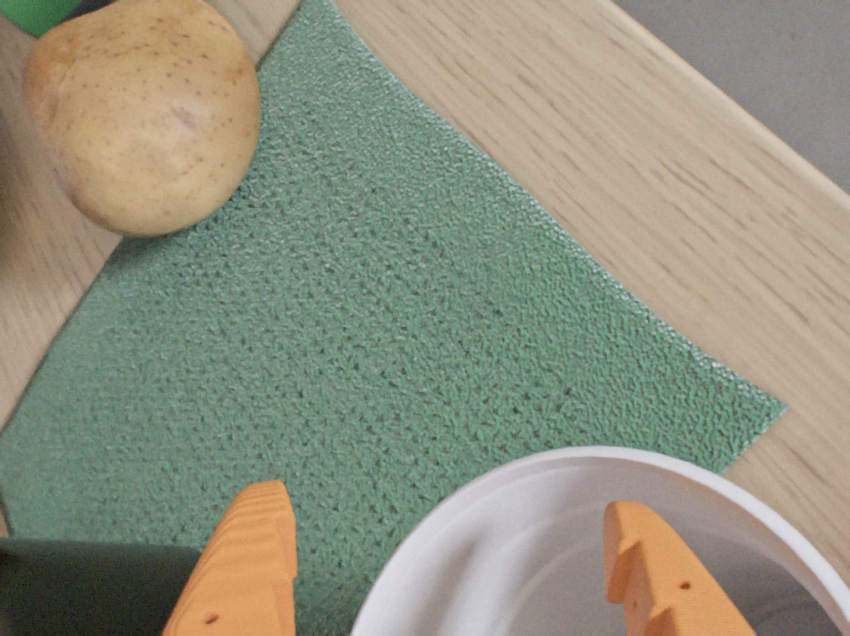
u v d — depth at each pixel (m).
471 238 0.293
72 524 0.369
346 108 0.336
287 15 0.370
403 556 0.152
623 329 0.260
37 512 0.380
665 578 0.116
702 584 0.116
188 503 0.338
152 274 0.376
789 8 1.253
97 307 0.390
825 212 0.240
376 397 0.302
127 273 0.384
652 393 0.251
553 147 0.289
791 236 0.243
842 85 1.192
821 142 1.191
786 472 0.231
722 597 0.114
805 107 1.212
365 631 0.154
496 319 0.282
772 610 0.221
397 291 0.306
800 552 0.119
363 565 0.290
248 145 0.338
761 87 1.250
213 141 0.325
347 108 0.336
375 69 0.333
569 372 0.266
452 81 0.317
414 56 0.329
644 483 0.140
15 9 0.358
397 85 0.325
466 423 0.281
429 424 0.288
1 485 0.397
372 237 0.317
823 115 1.197
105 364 0.380
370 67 0.334
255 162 0.357
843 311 0.232
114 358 0.378
